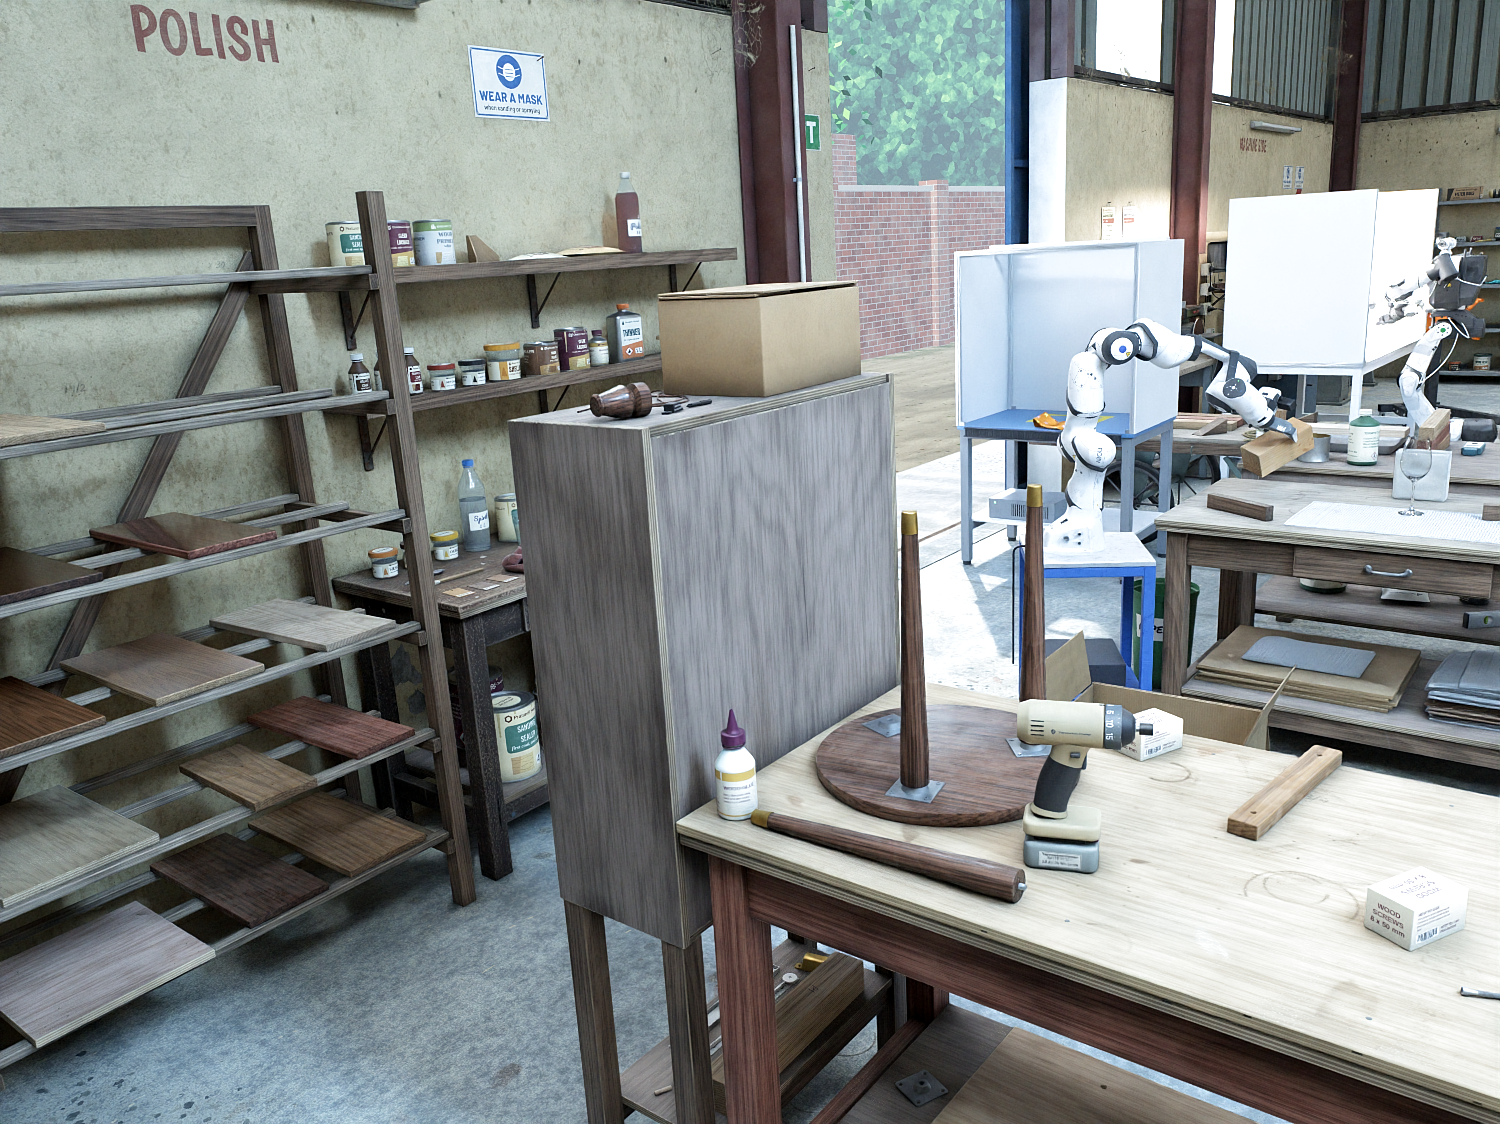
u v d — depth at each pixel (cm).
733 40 434.2
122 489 280.8
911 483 805.6
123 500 281.3
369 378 314.8
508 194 361.3
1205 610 507.0
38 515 266.9
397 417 273.4
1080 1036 138.7
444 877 322.8
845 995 221.3
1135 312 515.4
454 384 336.1
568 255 367.7
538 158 368.9
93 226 260.6
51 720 230.9
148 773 293.9
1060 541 380.1
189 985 280.2
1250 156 944.0
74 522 273.1
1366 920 133.1
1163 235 810.4
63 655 270.5
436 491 353.1
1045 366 609.3
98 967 247.4
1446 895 129.6
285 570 316.9
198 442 294.0
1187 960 129.3
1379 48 1124.0
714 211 437.8
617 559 163.4
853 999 224.0
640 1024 256.3
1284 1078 124.0
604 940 193.7
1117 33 733.8
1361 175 1147.5
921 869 148.2
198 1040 259.7
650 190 409.9
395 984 275.8
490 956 284.7
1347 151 1142.6
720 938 172.3
